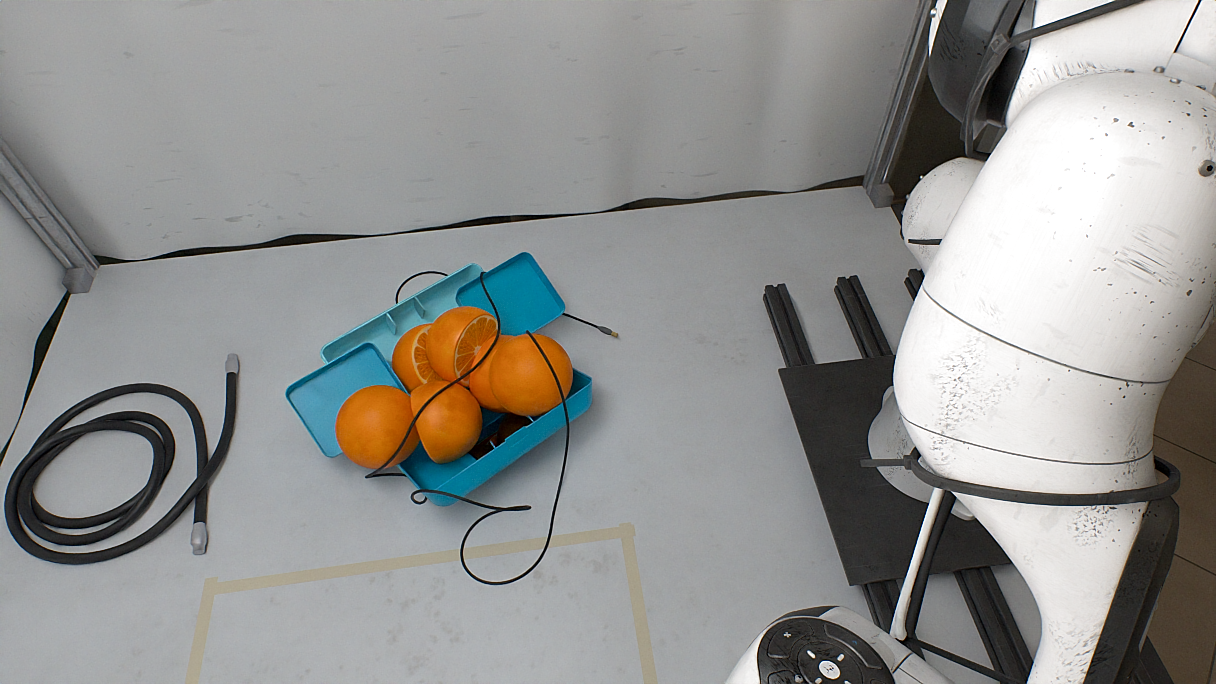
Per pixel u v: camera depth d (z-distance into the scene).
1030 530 0.335
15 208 1.085
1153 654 0.819
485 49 1.028
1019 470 0.329
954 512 0.878
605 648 0.831
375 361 0.969
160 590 0.880
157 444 0.975
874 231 1.221
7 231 1.064
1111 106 0.293
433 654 0.830
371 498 0.947
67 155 1.059
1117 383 0.309
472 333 0.926
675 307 1.130
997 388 0.323
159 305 1.152
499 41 1.022
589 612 0.855
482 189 1.213
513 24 1.006
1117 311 0.297
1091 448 0.318
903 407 0.368
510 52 1.036
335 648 0.836
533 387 0.869
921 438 0.359
